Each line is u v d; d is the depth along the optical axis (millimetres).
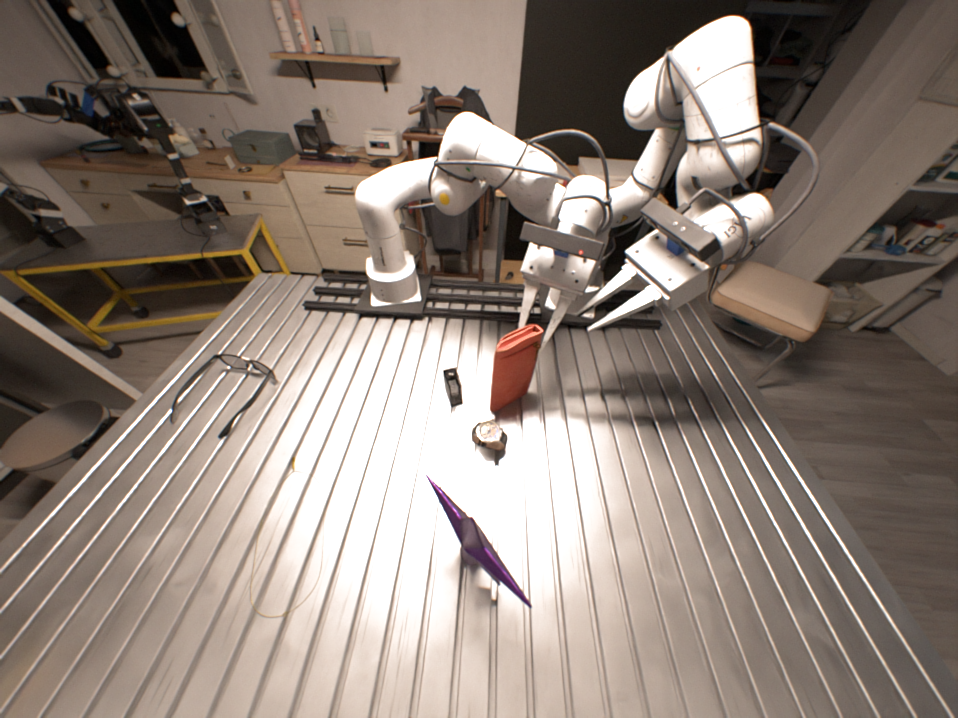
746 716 360
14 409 1227
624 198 635
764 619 420
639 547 474
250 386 645
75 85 1724
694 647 399
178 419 589
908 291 1800
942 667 395
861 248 1658
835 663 393
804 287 1522
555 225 455
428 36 1477
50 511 477
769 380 1754
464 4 1391
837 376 1794
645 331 806
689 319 846
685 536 485
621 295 892
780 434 614
